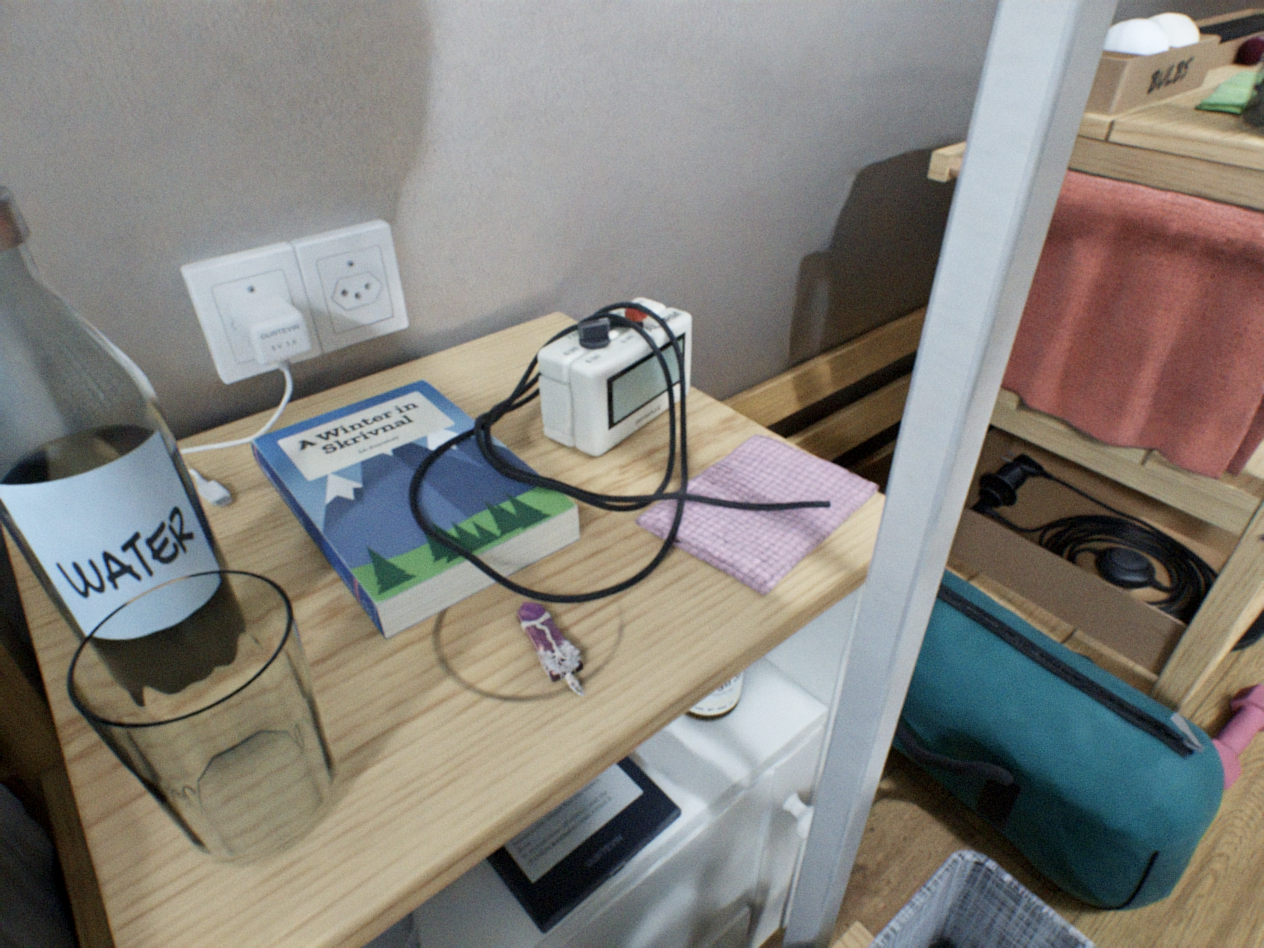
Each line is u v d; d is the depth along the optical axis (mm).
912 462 317
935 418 300
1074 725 760
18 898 452
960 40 969
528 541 450
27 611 436
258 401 613
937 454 306
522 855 502
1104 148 713
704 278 872
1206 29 978
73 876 503
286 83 526
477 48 596
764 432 571
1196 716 1022
